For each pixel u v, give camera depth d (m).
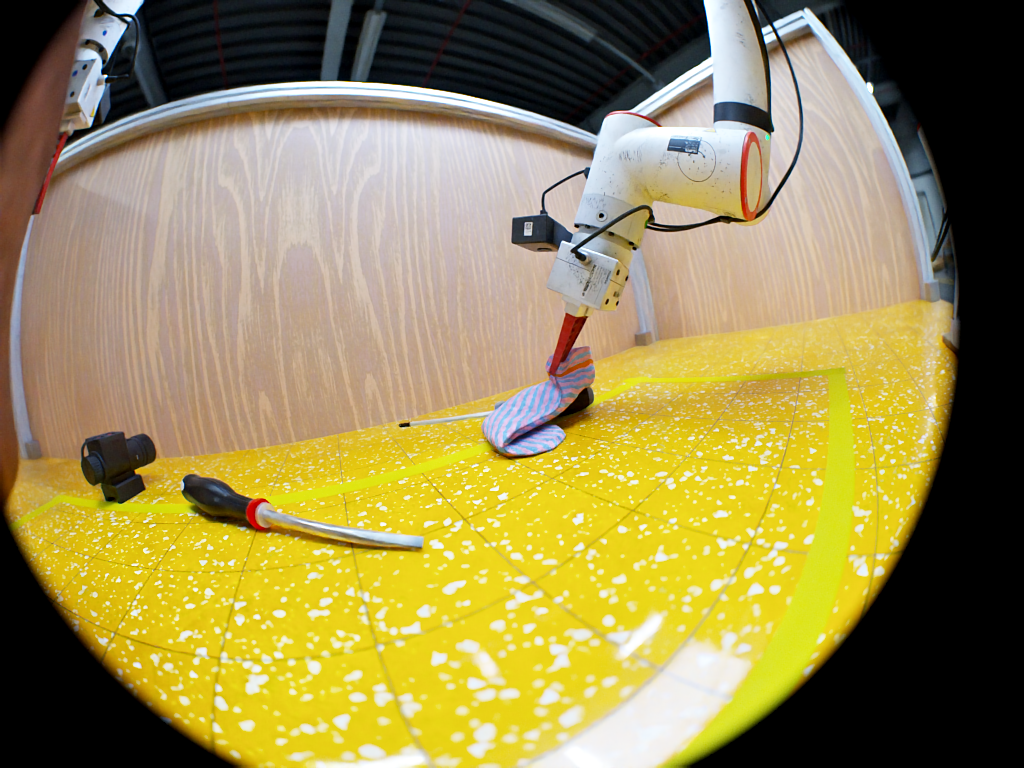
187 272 0.354
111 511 0.108
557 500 0.170
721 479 0.123
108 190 0.265
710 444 0.167
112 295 0.277
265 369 0.399
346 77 4.038
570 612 0.078
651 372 0.440
